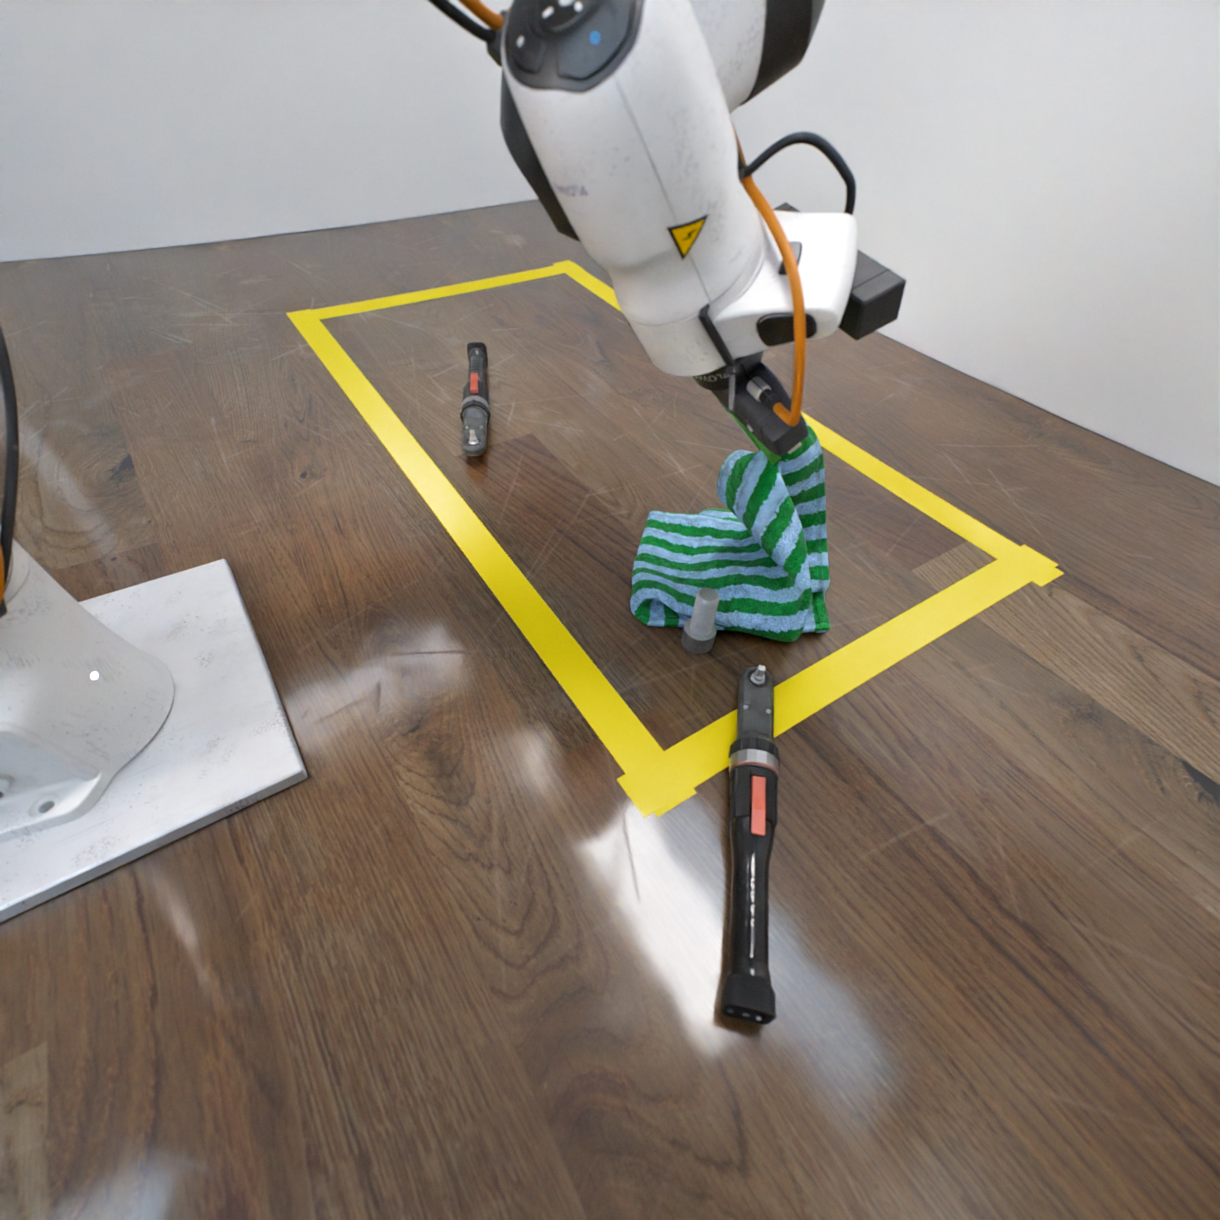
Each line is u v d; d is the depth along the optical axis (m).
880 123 0.917
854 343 1.003
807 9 0.323
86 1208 0.330
